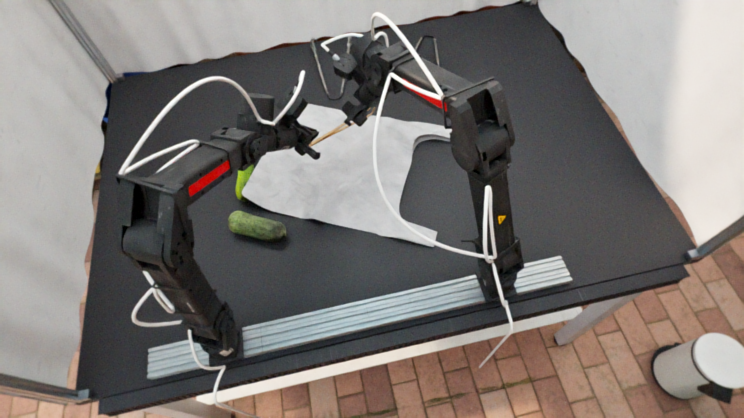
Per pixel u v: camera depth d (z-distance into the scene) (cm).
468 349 172.6
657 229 101.7
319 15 135.2
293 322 92.8
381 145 117.3
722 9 82.1
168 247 58.6
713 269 183.9
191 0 121.5
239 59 138.3
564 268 96.3
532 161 113.1
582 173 110.5
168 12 122.9
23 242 85.0
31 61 99.2
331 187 109.0
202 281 71.7
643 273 96.8
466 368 169.2
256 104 81.6
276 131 88.5
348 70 93.3
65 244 99.1
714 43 85.0
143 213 61.7
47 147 100.6
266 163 116.3
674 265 97.5
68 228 100.6
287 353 91.6
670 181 104.0
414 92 76.0
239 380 89.7
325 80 131.7
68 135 108.9
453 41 137.6
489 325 96.5
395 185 109.0
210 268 102.3
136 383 90.1
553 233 102.5
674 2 93.1
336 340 92.5
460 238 103.0
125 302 99.1
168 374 89.9
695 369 142.0
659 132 103.1
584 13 122.1
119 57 132.9
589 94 123.7
